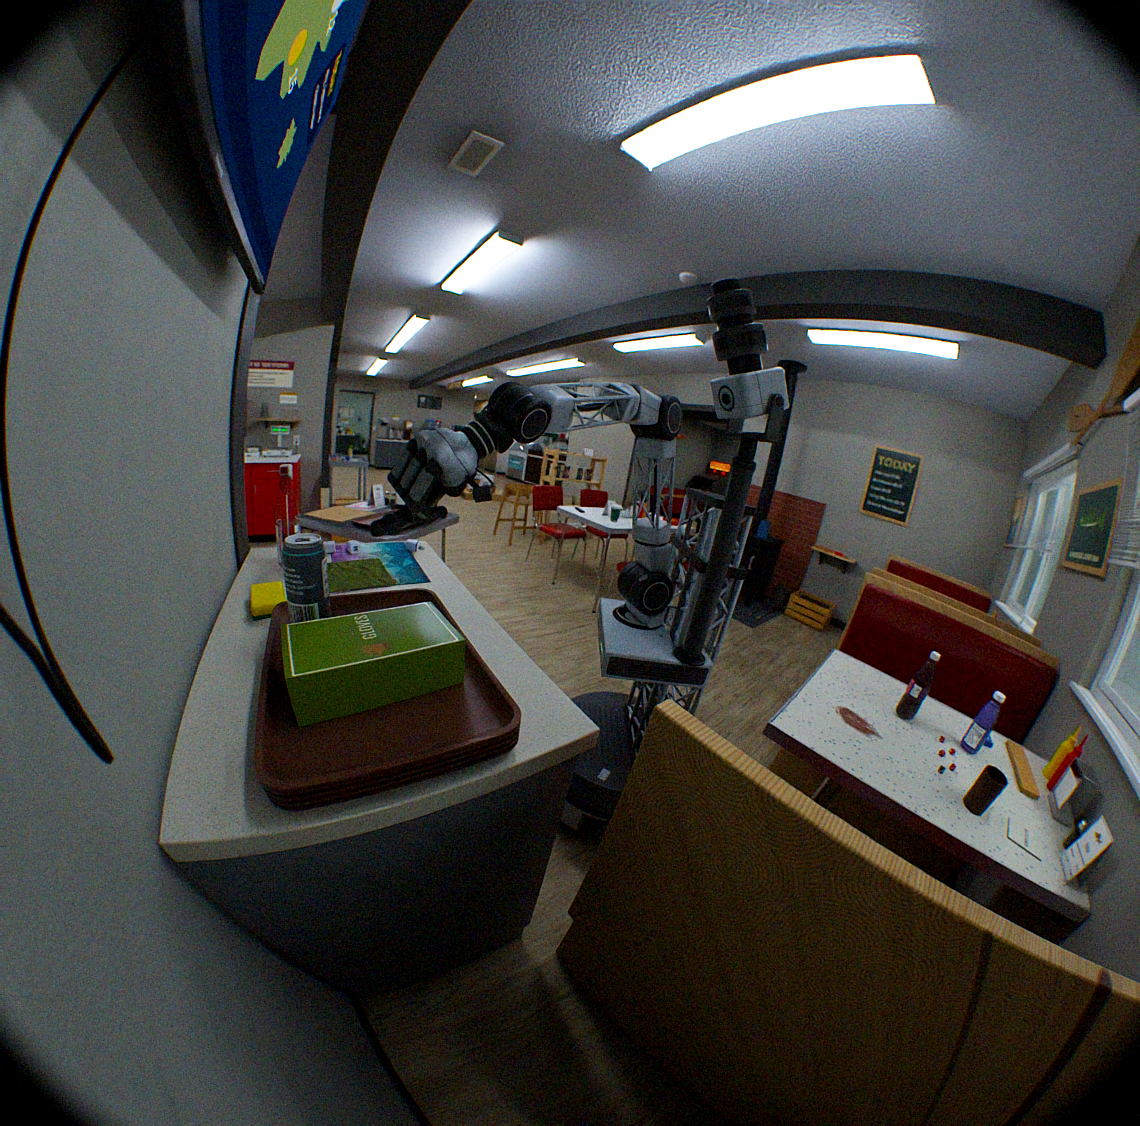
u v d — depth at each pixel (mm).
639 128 839
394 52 302
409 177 1205
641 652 909
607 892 466
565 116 815
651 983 376
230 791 232
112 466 179
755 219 1263
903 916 139
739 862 286
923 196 571
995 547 2030
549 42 423
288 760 270
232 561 653
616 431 6107
